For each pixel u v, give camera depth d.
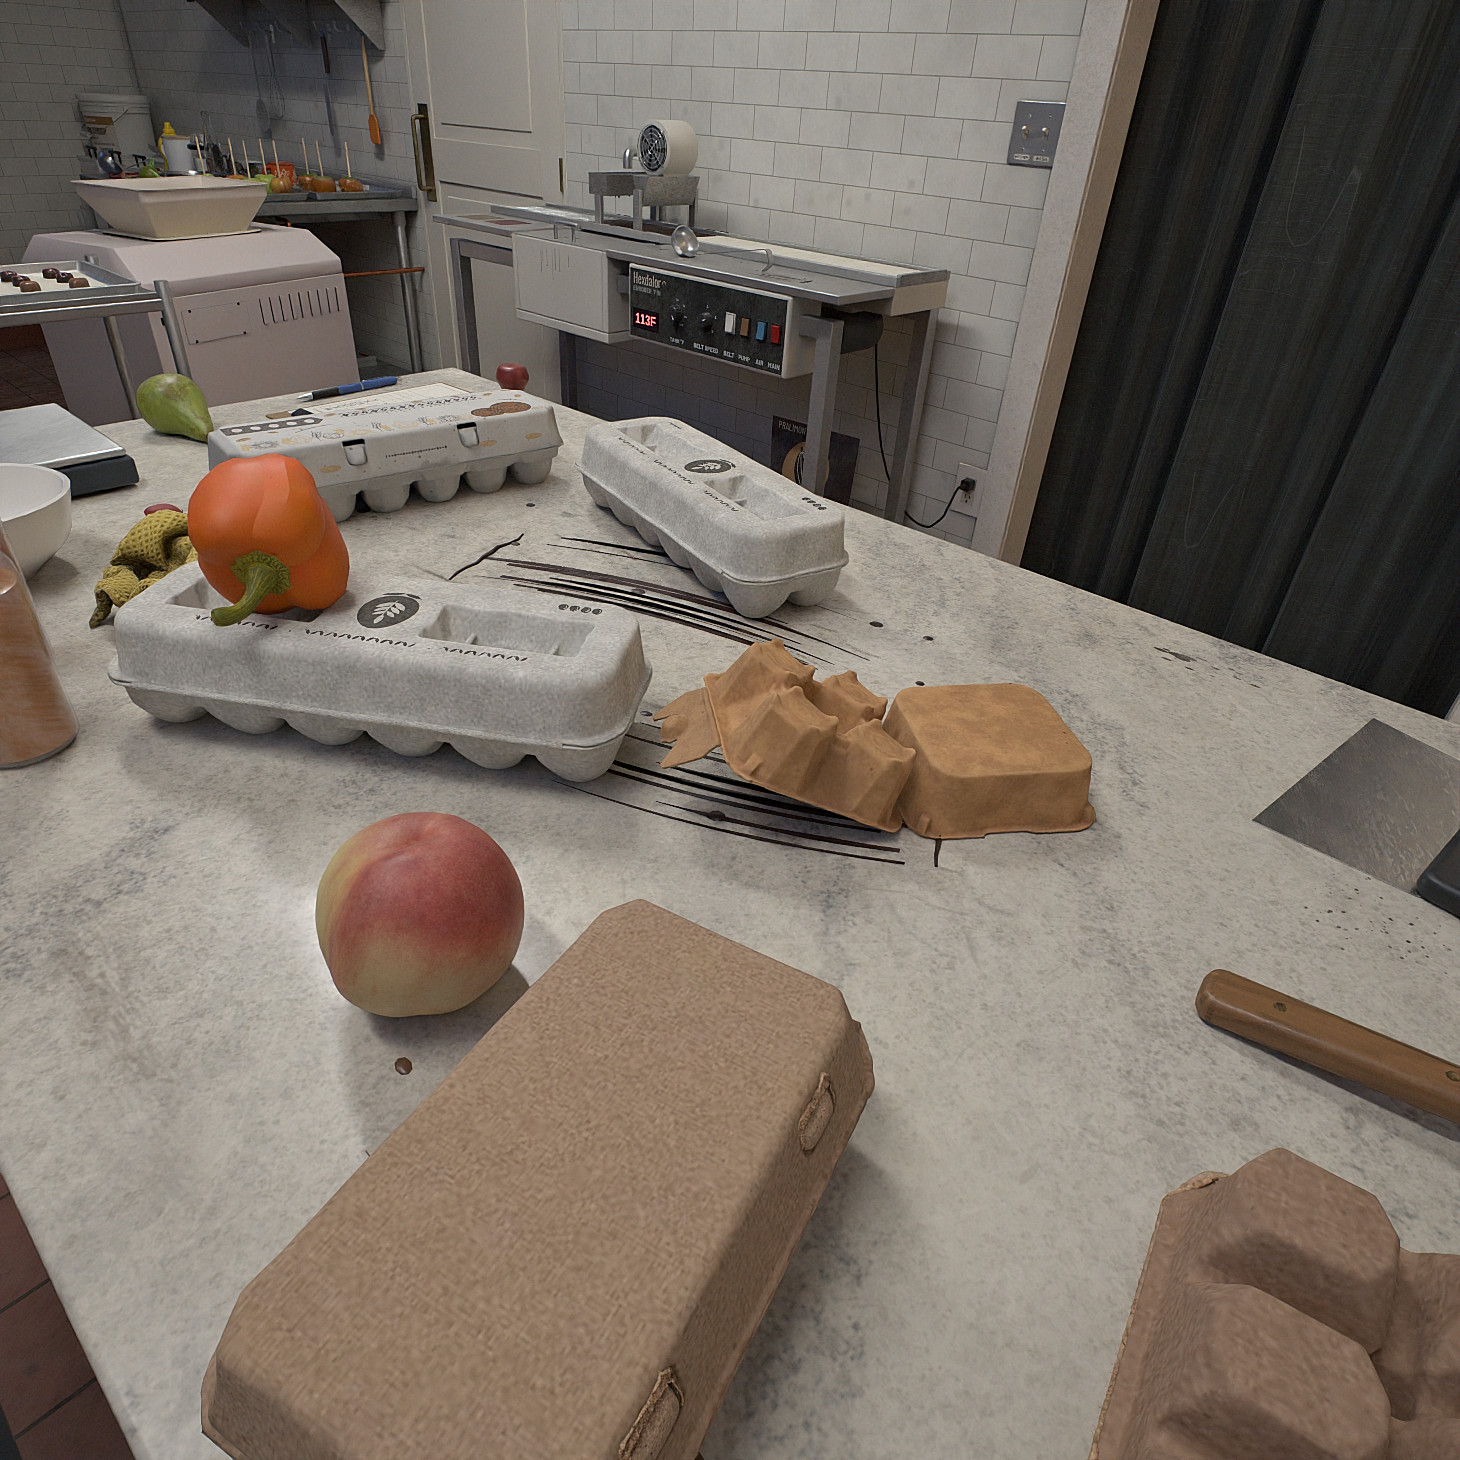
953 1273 0.302
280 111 3.791
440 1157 0.253
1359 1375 0.219
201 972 0.386
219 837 0.455
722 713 0.483
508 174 3.027
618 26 2.512
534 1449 0.199
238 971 0.388
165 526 0.642
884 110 2.112
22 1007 0.366
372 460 0.763
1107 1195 0.327
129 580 0.619
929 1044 0.377
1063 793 0.484
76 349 2.505
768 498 0.704
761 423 2.716
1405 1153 0.347
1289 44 1.761
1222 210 1.931
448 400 0.854
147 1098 0.337
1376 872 0.480
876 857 0.470
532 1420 0.204
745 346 2.028
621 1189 0.248
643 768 0.520
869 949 0.418
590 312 2.324
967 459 2.314
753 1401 0.269
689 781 0.513
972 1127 0.347
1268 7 1.789
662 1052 0.285
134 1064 0.348
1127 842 0.490
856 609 0.701
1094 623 0.704
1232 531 2.147
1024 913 0.442
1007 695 0.535
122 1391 0.261
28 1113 0.329
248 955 0.395
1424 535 1.918
